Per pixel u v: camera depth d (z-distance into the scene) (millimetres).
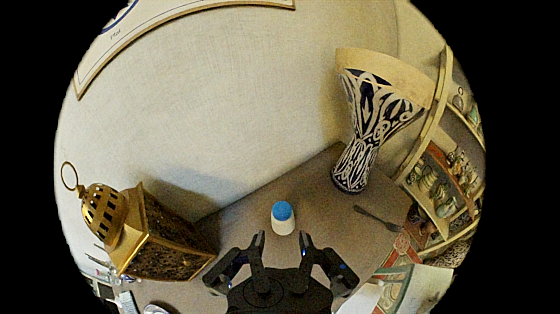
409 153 684
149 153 157
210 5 55
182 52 98
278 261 241
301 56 191
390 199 278
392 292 318
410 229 602
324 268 96
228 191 333
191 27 75
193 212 307
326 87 279
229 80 168
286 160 386
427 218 446
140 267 75
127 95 79
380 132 170
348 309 298
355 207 291
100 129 62
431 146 372
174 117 155
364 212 275
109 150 92
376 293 299
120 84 59
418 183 587
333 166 375
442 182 305
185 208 281
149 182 182
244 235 295
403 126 126
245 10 86
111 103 62
